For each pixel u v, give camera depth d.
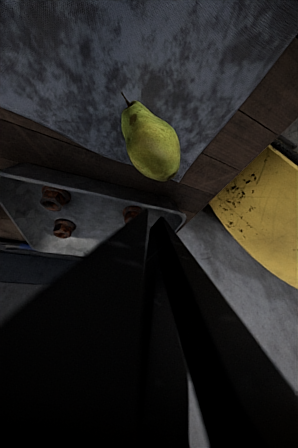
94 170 0.230
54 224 0.325
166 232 0.057
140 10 0.115
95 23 0.119
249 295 0.786
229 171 0.236
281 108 0.169
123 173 0.235
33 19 0.117
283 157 0.440
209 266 0.794
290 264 0.511
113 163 0.221
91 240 0.399
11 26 0.119
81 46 0.129
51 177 0.206
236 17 0.118
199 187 0.262
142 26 0.121
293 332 0.756
